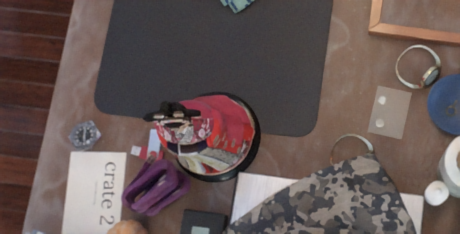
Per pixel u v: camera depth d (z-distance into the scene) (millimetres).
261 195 967
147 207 974
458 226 966
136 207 921
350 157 1004
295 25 1057
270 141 1020
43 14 1941
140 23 1082
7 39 1933
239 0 1063
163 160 949
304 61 1042
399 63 1030
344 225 937
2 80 1905
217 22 1070
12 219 1808
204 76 1051
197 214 986
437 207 975
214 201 1007
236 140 946
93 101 1061
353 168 964
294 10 1063
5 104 1887
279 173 1008
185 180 986
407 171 991
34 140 1855
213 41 1063
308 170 1005
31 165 1839
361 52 1040
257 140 1013
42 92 1886
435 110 1001
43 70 1901
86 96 1064
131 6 1090
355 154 1004
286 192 962
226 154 939
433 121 987
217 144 893
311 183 962
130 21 1084
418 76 1023
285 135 1017
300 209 955
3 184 1833
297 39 1051
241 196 969
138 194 983
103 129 1049
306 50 1046
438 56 1027
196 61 1058
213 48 1061
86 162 1038
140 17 1084
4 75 1908
